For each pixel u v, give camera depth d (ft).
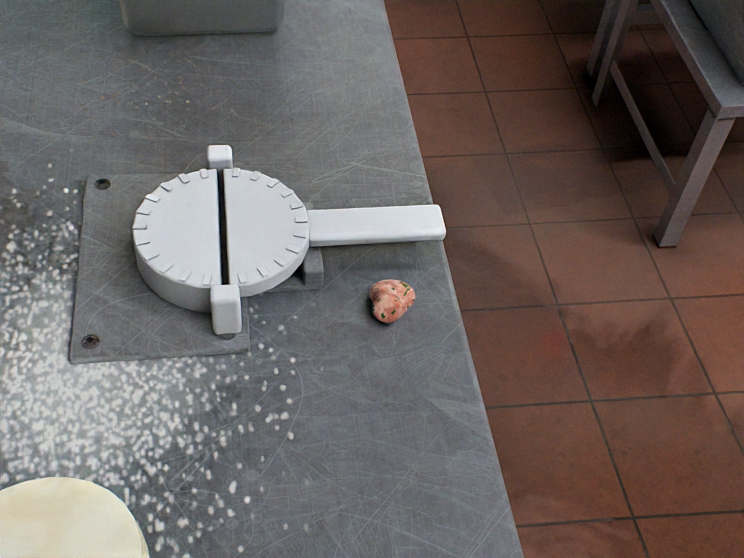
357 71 2.360
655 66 6.983
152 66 2.316
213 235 1.819
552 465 4.694
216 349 1.739
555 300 5.418
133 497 1.554
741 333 5.342
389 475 1.607
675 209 5.509
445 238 5.696
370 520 1.551
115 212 1.953
